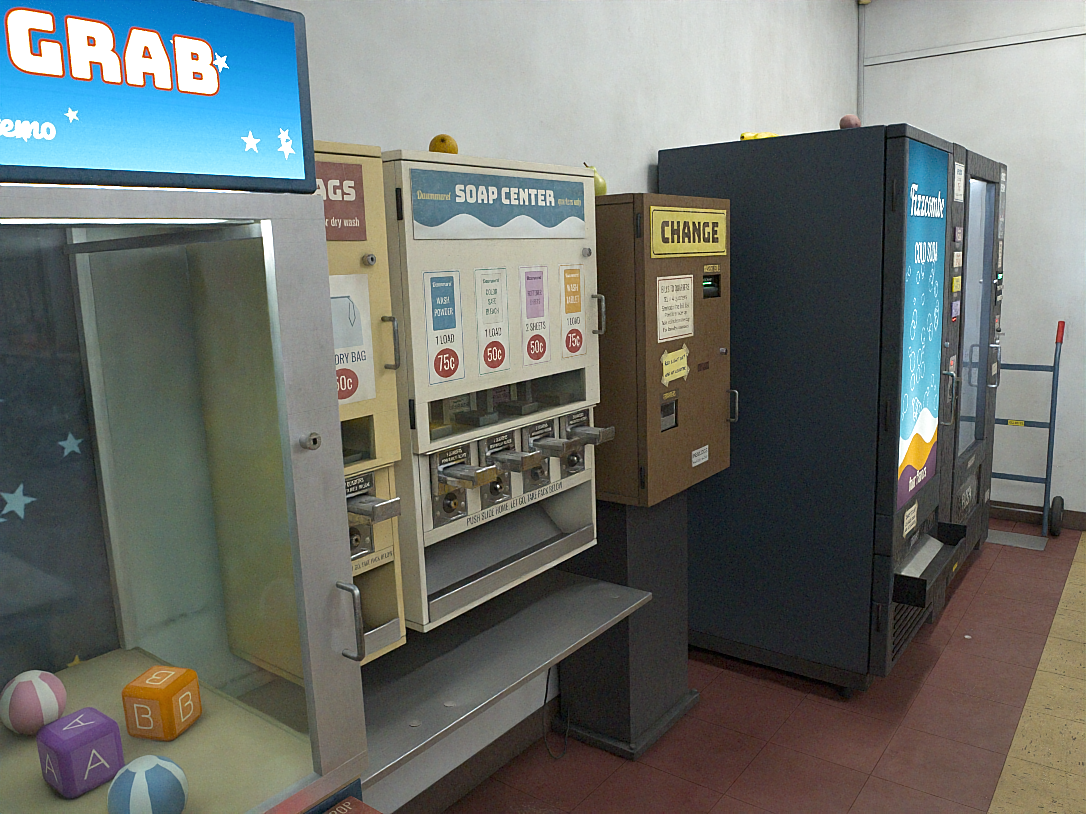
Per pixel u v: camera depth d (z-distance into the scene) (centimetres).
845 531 258.8
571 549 213.6
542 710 255.8
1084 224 395.5
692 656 304.6
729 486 281.3
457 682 172.7
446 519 174.4
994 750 238.2
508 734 243.0
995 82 409.1
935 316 273.6
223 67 84.4
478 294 175.9
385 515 147.5
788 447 266.1
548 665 180.7
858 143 238.3
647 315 212.5
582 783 232.8
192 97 82.1
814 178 247.7
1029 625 315.8
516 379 188.2
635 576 239.7
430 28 198.2
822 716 261.1
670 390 225.0
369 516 145.6
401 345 163.8
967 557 388.2
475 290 175.1
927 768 231.7
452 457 173.3
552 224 194.0
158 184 80.3
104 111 75.4
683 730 257.0
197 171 83.2
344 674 102.5
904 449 253.5
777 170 254.2
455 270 169.8
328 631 100.0
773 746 246.4
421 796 215.3
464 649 187.4
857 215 241.7
